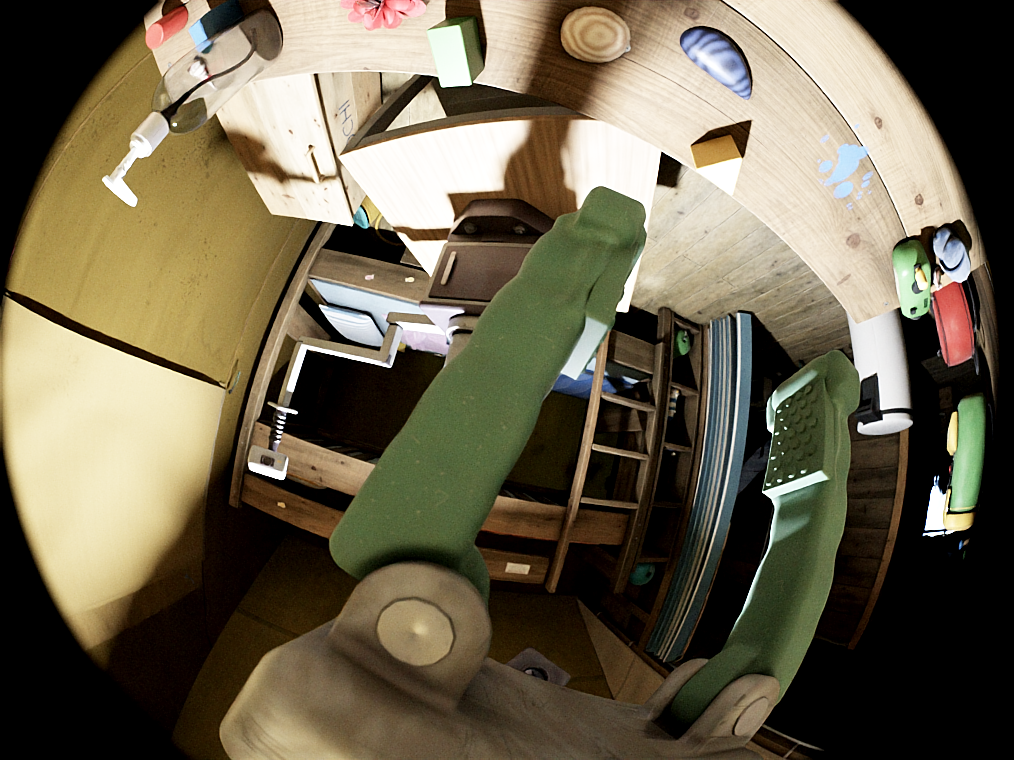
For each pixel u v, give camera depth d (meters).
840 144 0.081
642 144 0.321
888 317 0.561
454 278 0.520
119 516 0.355
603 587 1.870
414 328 0.641
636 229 0.060
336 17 0.097
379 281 1.407
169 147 0.340
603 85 0.147
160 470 0.613
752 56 0.072
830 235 0.163
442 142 0.399
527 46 0.130
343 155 0.437
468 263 0.522
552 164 0.406
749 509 1.934
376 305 1.474
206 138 0.464
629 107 0.159
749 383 1.294
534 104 0.545
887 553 0.485
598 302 0.055
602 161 0.374
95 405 0.313
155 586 0.442
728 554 1.945
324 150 0.615
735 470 1.209
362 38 0.122
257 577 1.332
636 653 1.226
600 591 1.922
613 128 0.313
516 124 0.347
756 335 1.578
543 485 2.288
